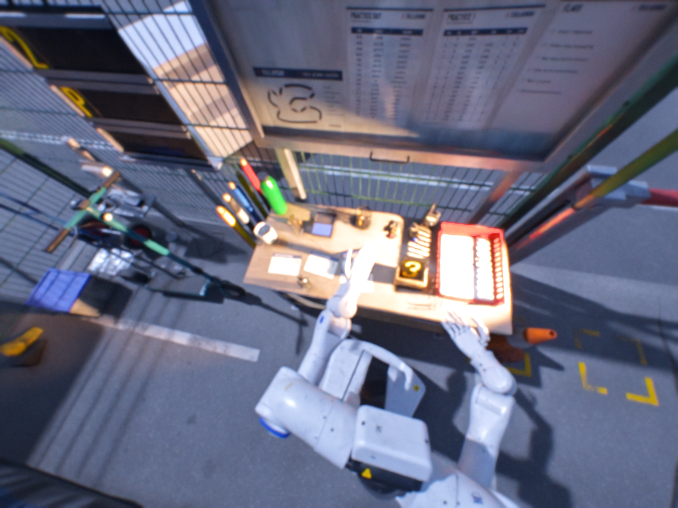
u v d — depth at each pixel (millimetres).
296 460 1437
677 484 1274
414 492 398
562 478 1316
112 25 734
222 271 1997
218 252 2076
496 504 398
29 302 1755
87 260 2147
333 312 802
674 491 1265
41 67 917
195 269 1490
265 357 1691
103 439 1563
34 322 1940
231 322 1813
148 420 1587
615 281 1719
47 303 1748
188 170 1378
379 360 1235
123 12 760
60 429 1607
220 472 1443
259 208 1391
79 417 1628
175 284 1840
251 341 1744
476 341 801
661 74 630
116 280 2040
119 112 1039
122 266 2086
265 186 1037
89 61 857
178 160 1228
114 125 1112
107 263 2111
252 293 1896
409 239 1121
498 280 1010
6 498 1250
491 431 646
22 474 1437
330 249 1132
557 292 1718
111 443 1550
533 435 1400
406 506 405
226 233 2151
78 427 1604
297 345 1707
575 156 870
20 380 1760
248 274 1112
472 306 974
